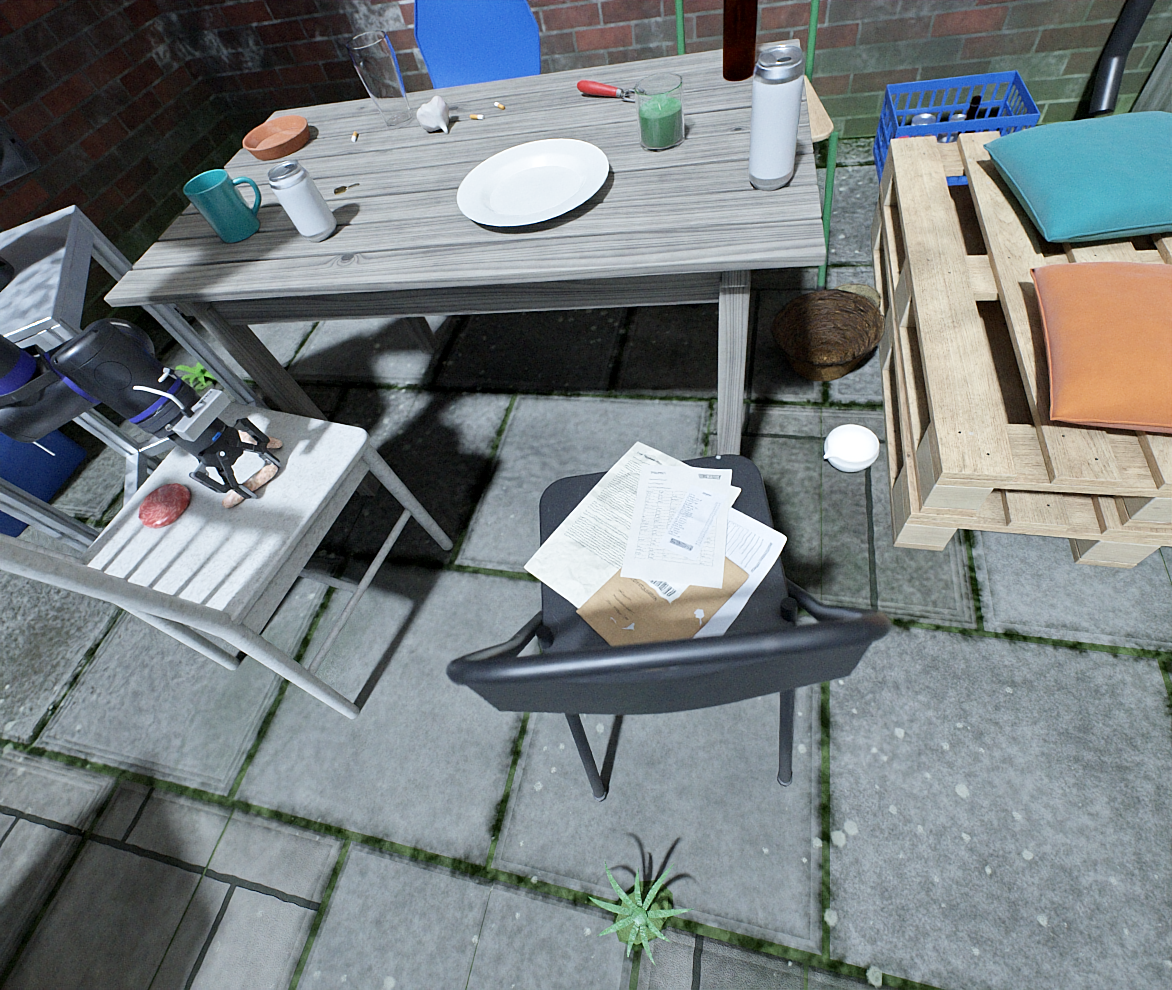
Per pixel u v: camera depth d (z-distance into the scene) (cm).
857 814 101.6
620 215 90.1
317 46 234.5
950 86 194.6
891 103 190.2
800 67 74.2
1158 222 121.4
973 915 91.6
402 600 141.2
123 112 225.5
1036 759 101.7
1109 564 117.1
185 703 135.5
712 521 86.8
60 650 150.0
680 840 103.9
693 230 84.7
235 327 114.0
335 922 105.7
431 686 127.8
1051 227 124.6
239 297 98.1
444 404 177.5
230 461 100.8
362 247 97.8
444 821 112.1
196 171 256.0
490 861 107.3
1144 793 96.5
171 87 242.5
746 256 79.3
